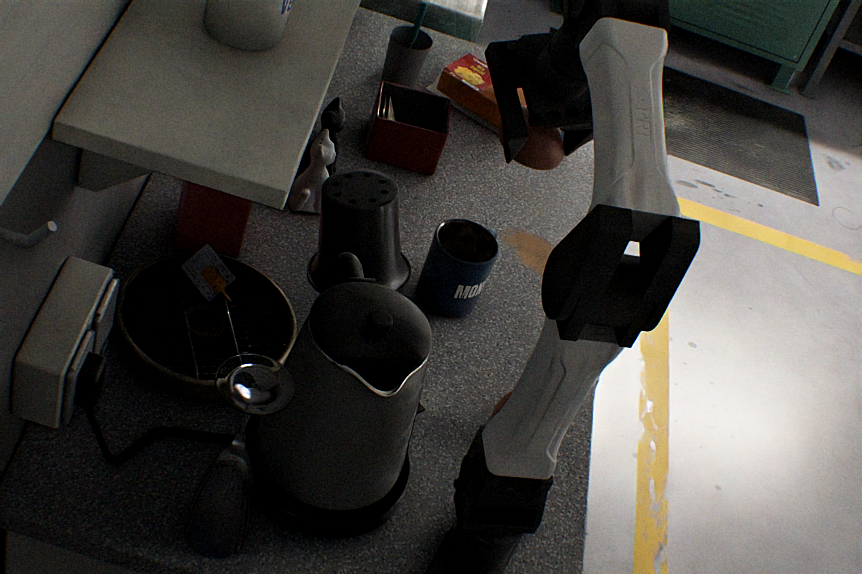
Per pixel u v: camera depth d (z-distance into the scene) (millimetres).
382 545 1300
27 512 1205
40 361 1141
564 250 1058
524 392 1168
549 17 4061
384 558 1289
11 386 1165
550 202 1797
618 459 2751
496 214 1743
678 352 3060
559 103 1254
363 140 1780
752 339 3175
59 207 1148
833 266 3512
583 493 1425
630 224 1002
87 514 1225
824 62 4104
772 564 2650
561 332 1074
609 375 2934
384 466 1259
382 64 1931
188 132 1046
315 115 1111
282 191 1027
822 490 2854
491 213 1742
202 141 1043
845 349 3255
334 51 1191
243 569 1232
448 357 1521
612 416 2841
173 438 1322
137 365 1366
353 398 1182
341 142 1763
